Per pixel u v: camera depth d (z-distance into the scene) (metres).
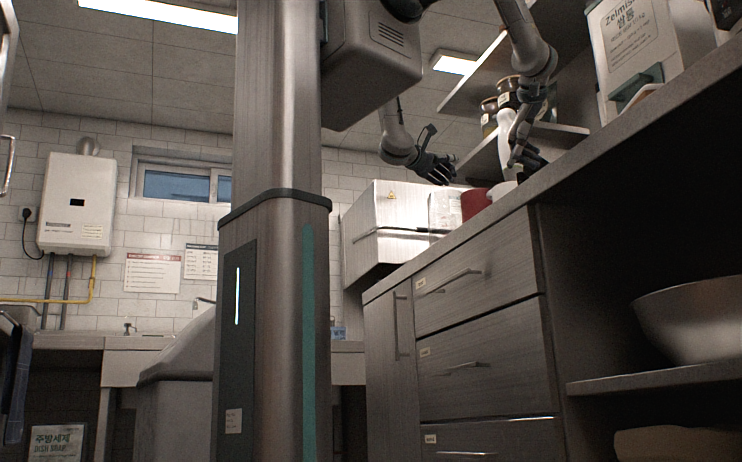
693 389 0.906
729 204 1.129
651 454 0.856
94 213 3.258
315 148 0.934
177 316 3.421
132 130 3.657
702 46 1.045
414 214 3.326
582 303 1.048
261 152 0.934
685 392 0.988
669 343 0.903
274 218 0.850
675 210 1.150
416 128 3.865
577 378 0.999
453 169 1.590
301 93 0.944
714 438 0.816
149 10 2.659
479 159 1.967
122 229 3.464
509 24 1.248
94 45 2.951
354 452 3.287
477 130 3.919
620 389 0.871
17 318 2.561
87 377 3.179
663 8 1.059
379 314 1.755
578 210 1.108
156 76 3.218
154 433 1.693
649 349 1.066
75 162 3.305
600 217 1.120
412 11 1.073
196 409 1.744
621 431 0.917
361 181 4.074
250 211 0.897
